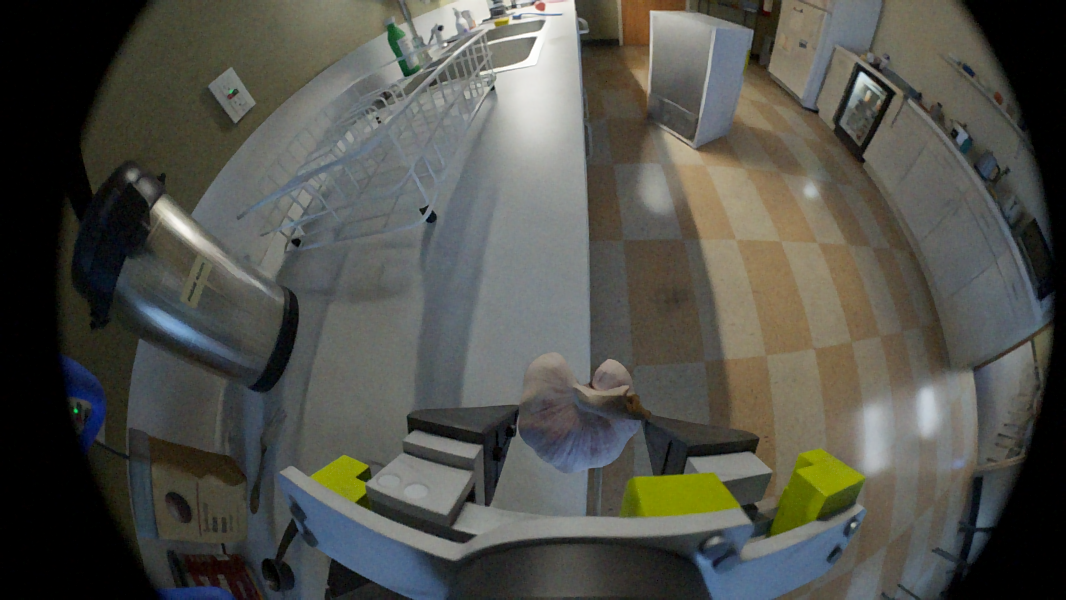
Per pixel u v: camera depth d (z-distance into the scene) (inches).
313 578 4.28
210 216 8.76
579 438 3.86
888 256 39.34
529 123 13.99
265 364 7.98
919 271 34.41
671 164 61.14
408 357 8.49
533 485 6.26
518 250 9.80
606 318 45.84
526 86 16.97
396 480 2.04
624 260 50.43
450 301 9.25
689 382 38.80
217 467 4.92
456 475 2.34
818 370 34.32
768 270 44.77
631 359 42.06
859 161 56.09
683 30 40.02
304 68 13.91
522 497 6.13
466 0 40.02
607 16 100.29
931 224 27.33
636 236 52.52
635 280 48.24
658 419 4.27
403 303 9.54
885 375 28.85
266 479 6.42
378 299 9.83
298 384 8.56
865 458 23.62
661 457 3.41
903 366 27.65
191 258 4.33
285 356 8.98
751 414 34.35
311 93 15.42
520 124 14.09
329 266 11.42
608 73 93.21
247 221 12.15
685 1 83.75
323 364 8.84
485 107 16.12
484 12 50.44
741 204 52.85
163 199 2.77
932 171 22.56
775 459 29.95
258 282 8.15
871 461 22.71
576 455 3.86
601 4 94.21
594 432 3.90
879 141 41.11
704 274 46.67
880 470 20.81
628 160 63.48
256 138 11.32
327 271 11.29
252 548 4.25
